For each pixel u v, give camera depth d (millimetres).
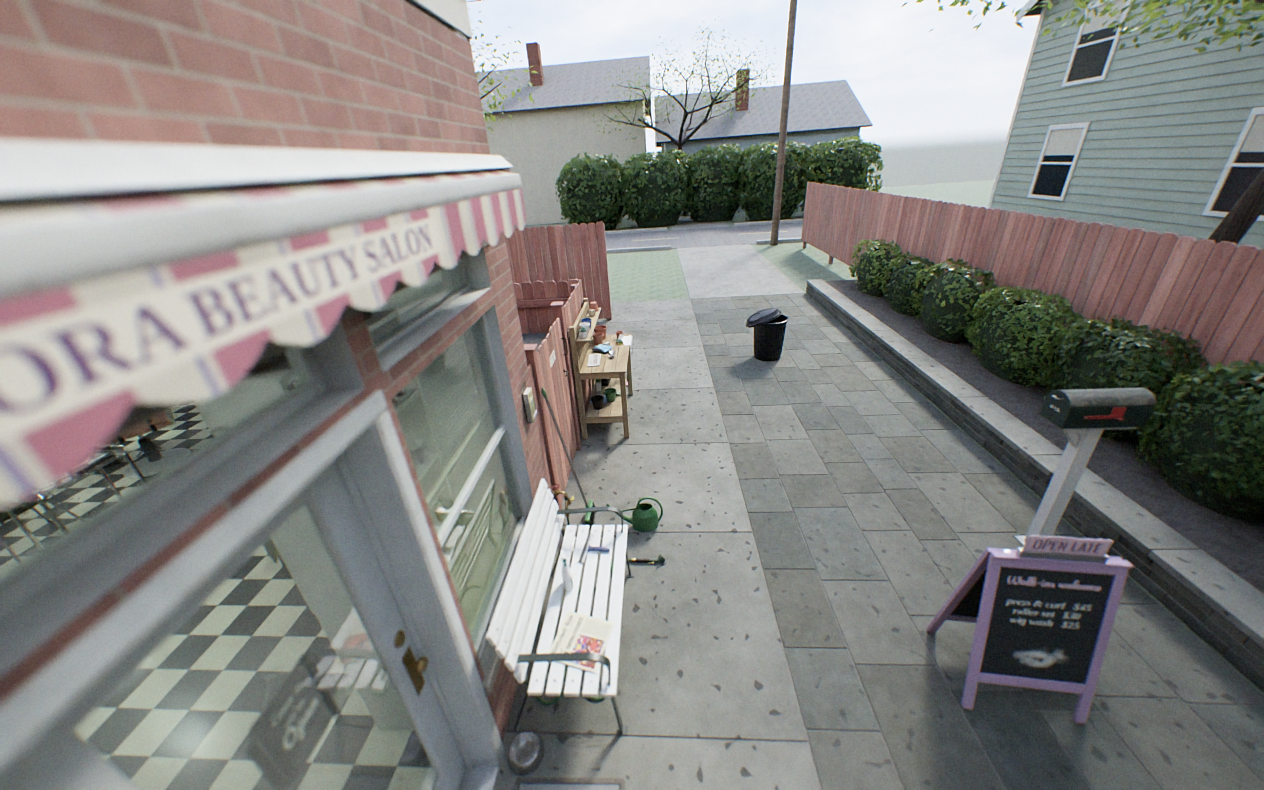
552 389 3805
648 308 9322
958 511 3695
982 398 4729
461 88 2167
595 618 2559
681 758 2306
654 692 2600
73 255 527
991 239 5978
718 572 3316
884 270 7915
